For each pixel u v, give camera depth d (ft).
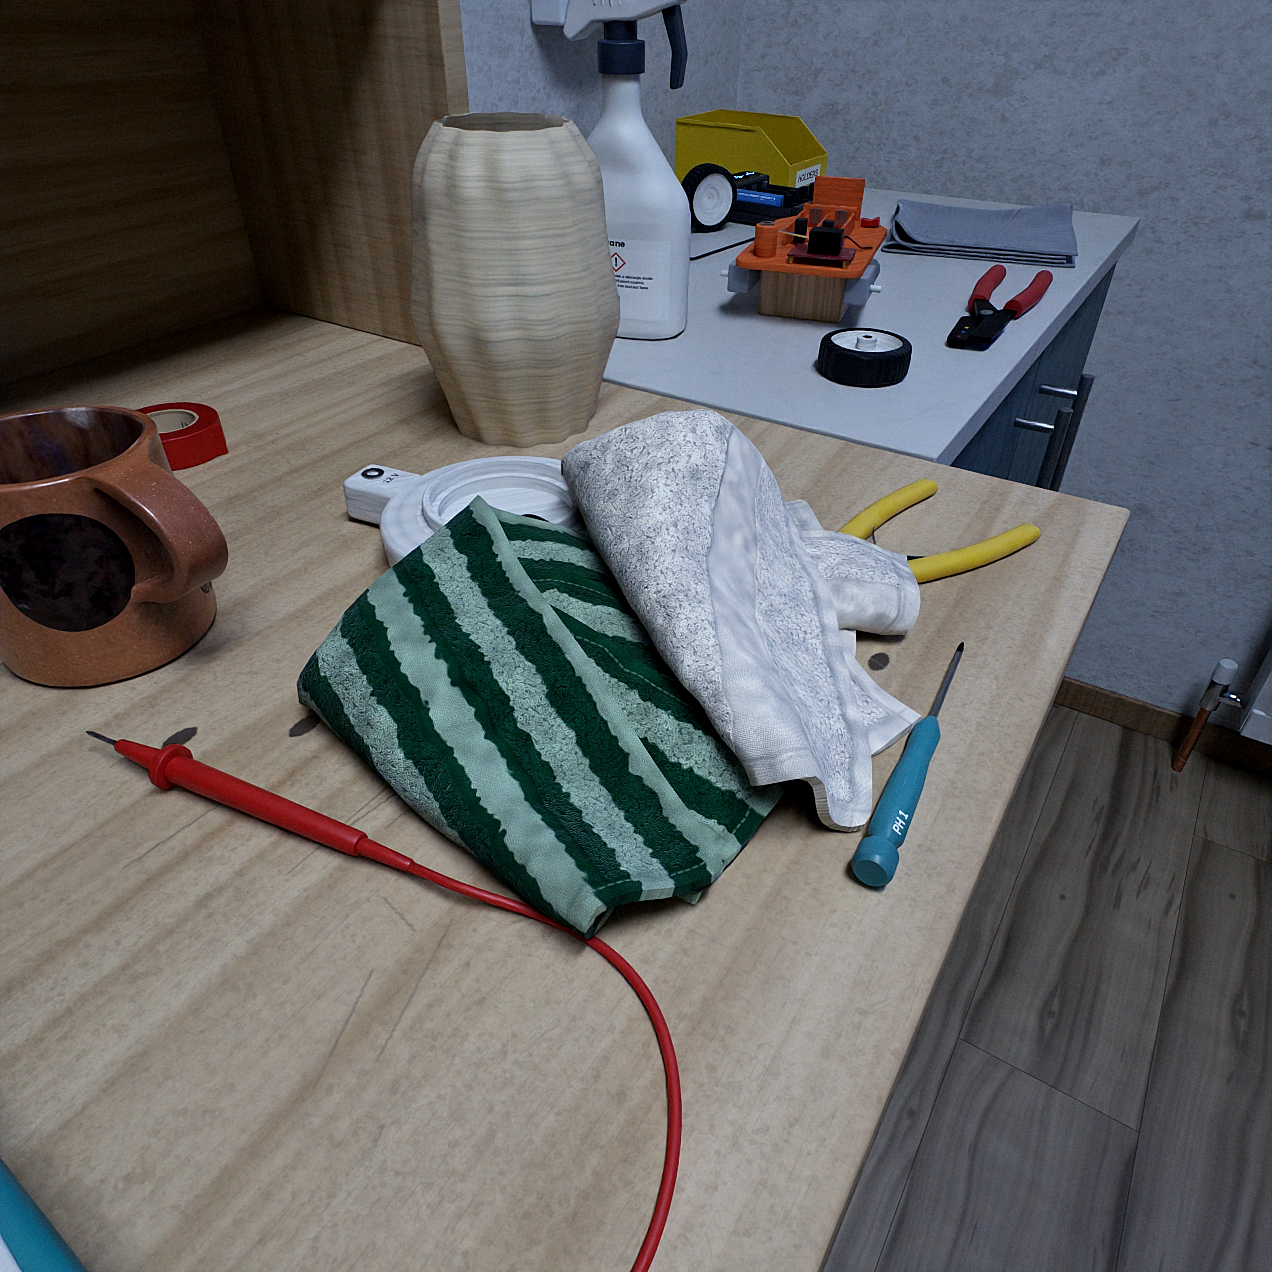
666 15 2.018
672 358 2.285
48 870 1.004
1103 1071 3.475
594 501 1.242
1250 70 3.482
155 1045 0.846
